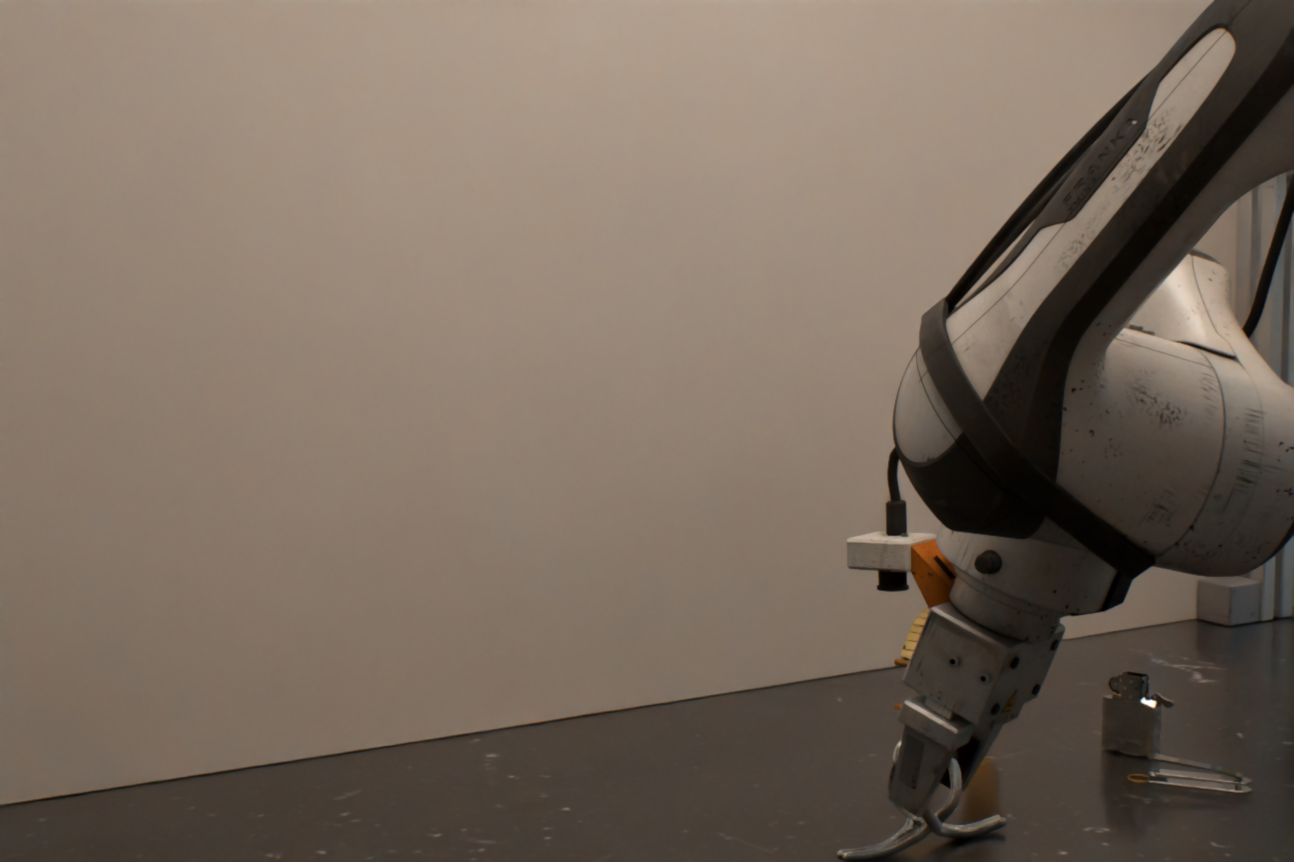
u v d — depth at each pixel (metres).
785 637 1.197
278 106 0.977
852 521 1.220
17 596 0.923
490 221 1.053
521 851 0.852
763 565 1.182
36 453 0.923
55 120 0.914
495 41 1.045
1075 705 1.135
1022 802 0.926
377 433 1.025
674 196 1.121
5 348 0.910
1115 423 0.640
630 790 0.953
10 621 0.922
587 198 1.087
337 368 1.009
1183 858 0.834
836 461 1.208
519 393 1.073
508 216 1.059
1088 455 0.639
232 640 0.988
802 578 1.200
